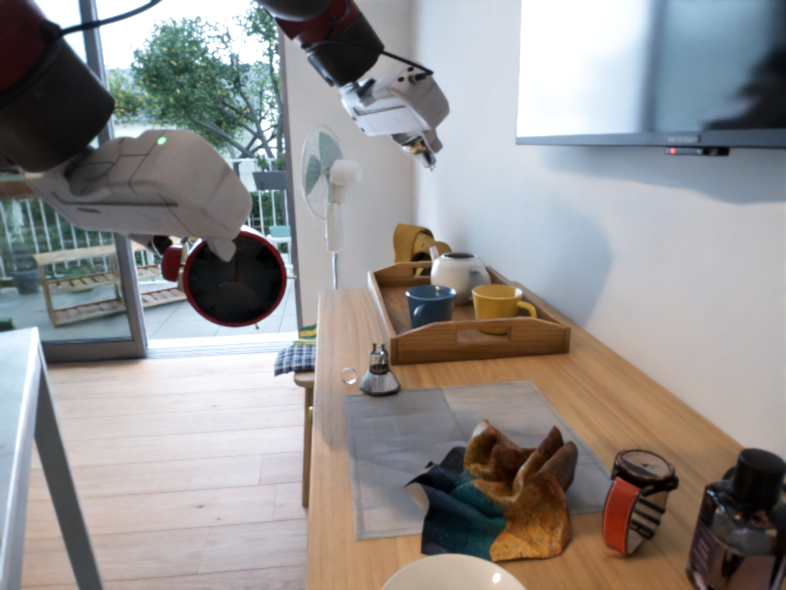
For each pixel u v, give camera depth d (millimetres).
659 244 657
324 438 551
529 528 414
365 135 2549
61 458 840
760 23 392
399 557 388
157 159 323
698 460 499
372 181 2622
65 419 2135
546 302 1012
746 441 523
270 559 1401
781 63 376
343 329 878
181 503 1626
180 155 325
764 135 398
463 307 959
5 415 533
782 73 376
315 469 498
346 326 892
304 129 2501
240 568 1369
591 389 652
